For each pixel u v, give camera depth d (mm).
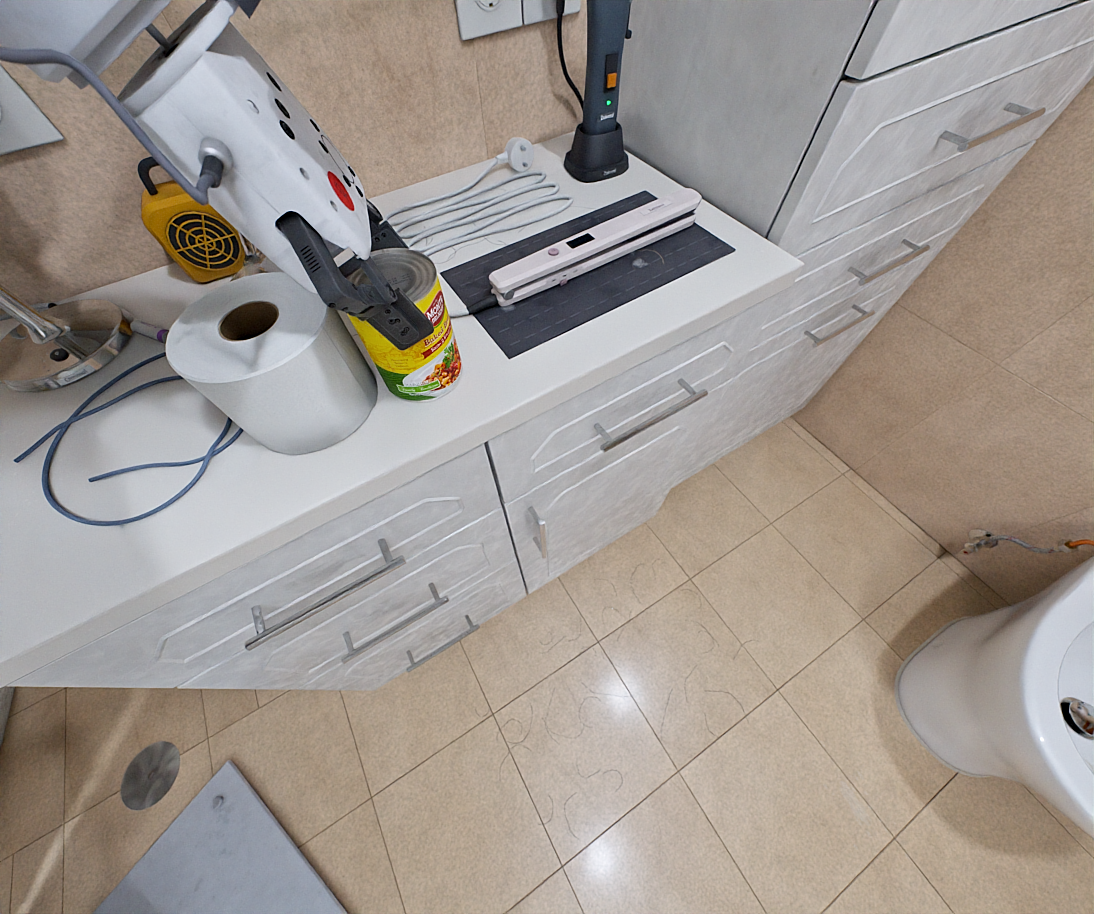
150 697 986
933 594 1030
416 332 284
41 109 369
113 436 363
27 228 417
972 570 1051
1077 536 837
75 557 306
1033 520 889
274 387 277
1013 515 917
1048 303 723
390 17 440
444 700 957
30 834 863
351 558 416
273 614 415
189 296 460
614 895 780
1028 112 492
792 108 394
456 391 373
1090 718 671
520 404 363
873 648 975
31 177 394
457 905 782
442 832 837
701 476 1226
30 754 936
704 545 1119
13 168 385
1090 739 669
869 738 887
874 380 1043
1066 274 690
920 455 1030
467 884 796
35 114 364
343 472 334
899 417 1032
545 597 1066
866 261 643
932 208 623
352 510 355
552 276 427
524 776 878
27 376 385
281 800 875
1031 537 907
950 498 1016
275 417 298
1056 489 832
